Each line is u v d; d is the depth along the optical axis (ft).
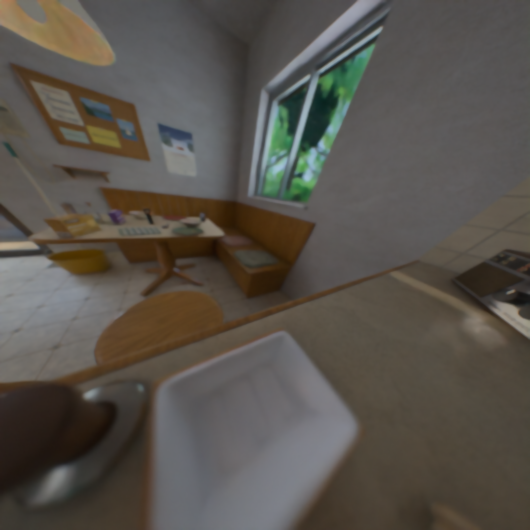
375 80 1.860
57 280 3.944
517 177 1.247
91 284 3.973
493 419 0.427
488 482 0.320
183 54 3.357
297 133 3.368
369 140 2.044
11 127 3.035
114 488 0.260
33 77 2.828
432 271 1.555
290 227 3.760
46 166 3.642
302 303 0.796
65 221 2.011
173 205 5.450
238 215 6.524
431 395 0.463
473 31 1.270
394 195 1.947
